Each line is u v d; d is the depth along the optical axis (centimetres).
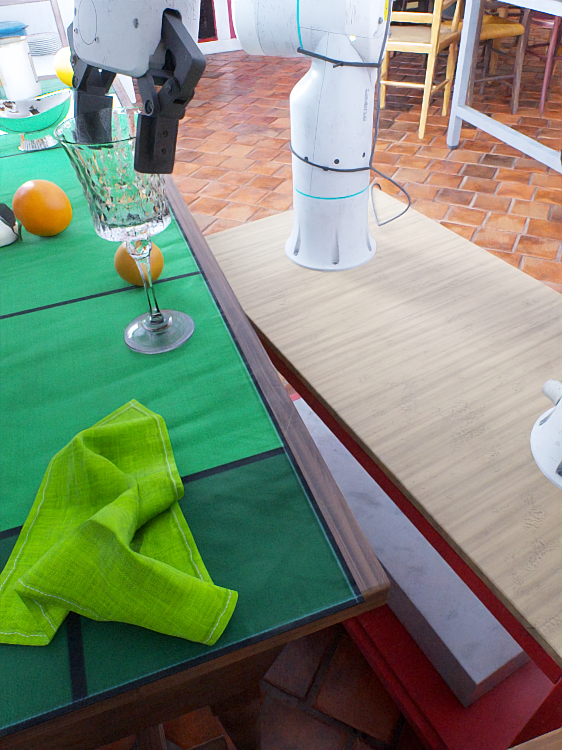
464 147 297.4
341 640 111.7
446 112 332.8
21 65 115.2
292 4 71.9
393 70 413.8
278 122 339.5
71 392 50.3
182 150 312.4
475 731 85.6
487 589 54.6
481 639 86.1
